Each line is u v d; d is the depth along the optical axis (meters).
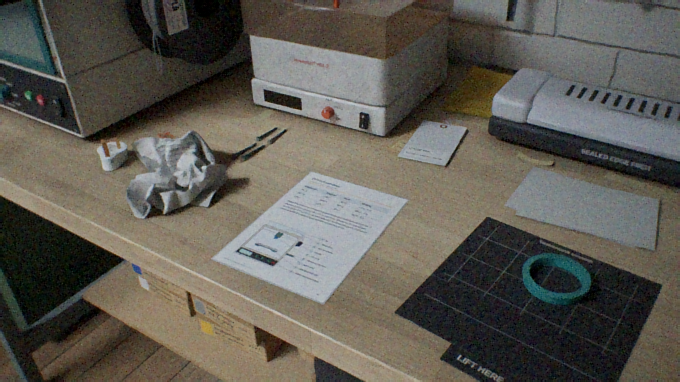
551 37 1.001
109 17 0.830
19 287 1.538
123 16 0.850
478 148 0.833
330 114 0.871
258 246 0.653
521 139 0.813
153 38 0.856
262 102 0.948
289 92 0.907
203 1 0.920
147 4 0.845
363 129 0.867
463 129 0.873
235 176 0.781
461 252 0.637
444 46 0.973
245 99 0.989
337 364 0.552
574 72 1.009
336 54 0.825
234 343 1.393
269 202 0.727
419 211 0.705
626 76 0.965
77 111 0.830
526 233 0.663
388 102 0.836
